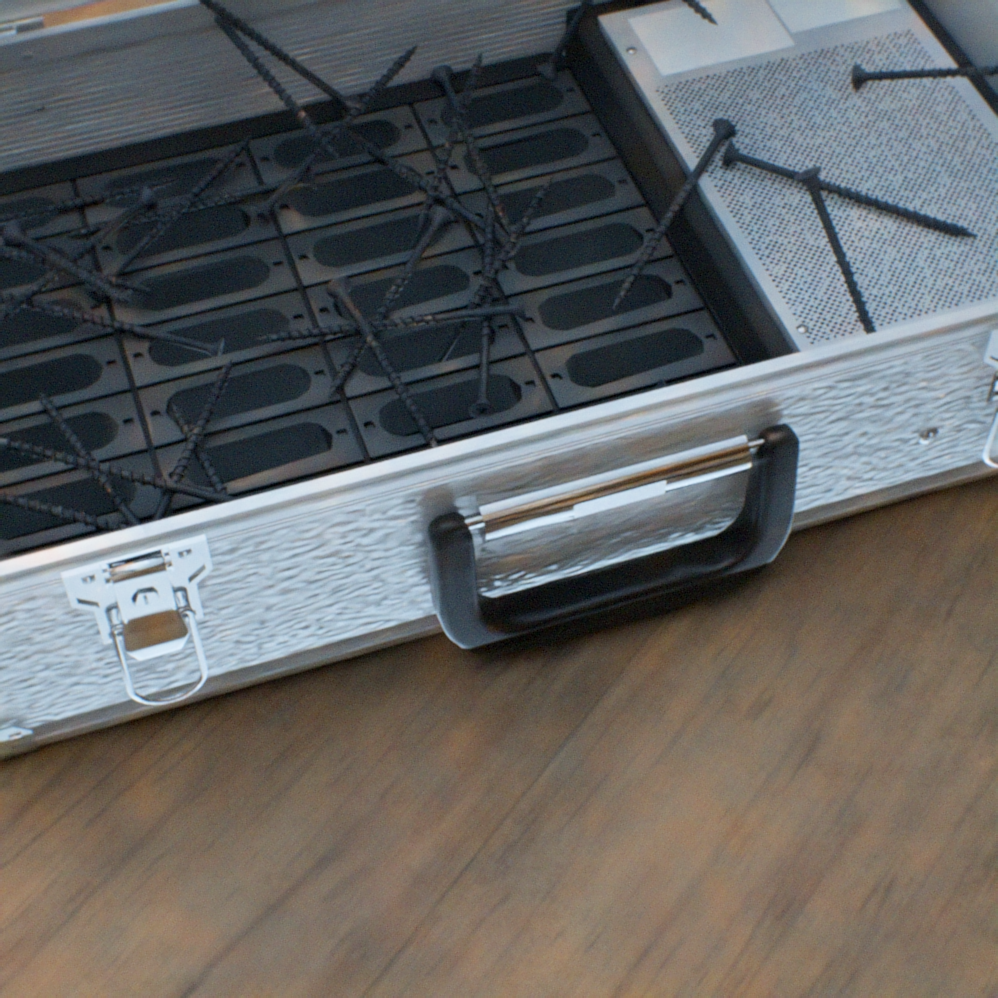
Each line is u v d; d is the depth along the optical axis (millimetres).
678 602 649
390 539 597
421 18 763
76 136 750
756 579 669
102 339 690
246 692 641
